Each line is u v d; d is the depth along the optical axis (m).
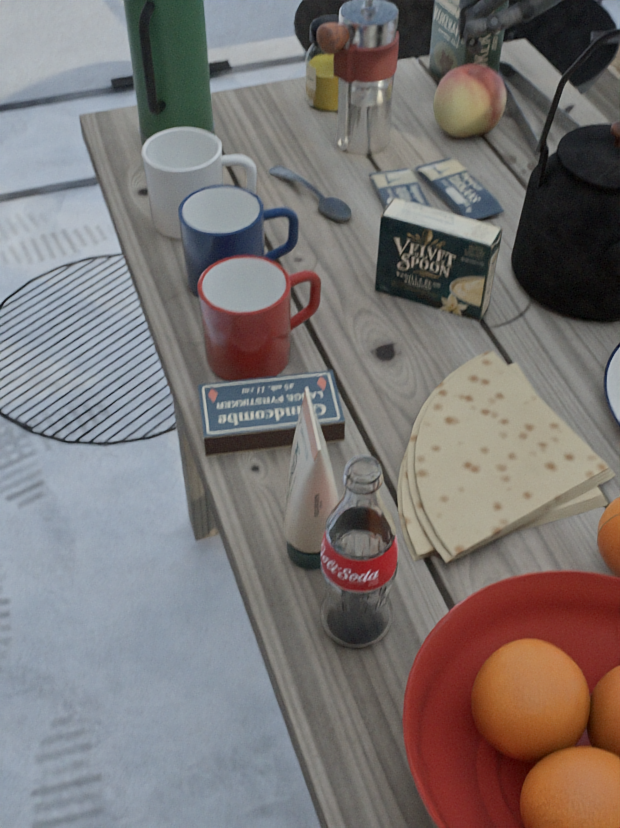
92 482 1.784
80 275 2.168
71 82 2.679
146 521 1.726
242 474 0.850
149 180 1.033
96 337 2.041
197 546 1.691
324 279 1.025
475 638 0.693
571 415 0.897
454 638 0.679
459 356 0.949
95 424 1.880
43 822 1.378
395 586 0.775
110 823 1.376
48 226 2.293
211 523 1.680
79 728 1.471
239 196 0.991
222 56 2.771
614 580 0.689
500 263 1.043
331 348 0.956
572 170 0.912
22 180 2.417
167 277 1.027
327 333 0.970
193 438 0.878
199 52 1.095
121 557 1.676
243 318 0.863
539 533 0.809
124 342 2.031
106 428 1.866
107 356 1.999
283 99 1.265
